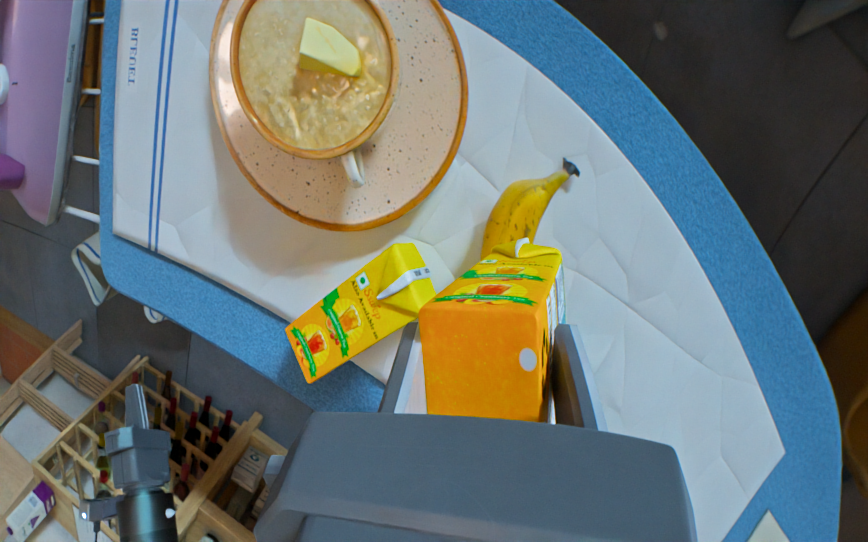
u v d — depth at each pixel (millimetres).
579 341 74
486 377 94
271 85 176
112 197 353
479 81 131
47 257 1835
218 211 301
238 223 297
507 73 114
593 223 127
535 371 79
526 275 96
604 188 106
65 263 1786
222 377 1634
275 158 240
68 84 286
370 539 69
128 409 561
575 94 84
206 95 242
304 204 246
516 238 158
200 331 392
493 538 54
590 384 64
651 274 103
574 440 50
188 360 1693
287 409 1525
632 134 62
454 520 59
